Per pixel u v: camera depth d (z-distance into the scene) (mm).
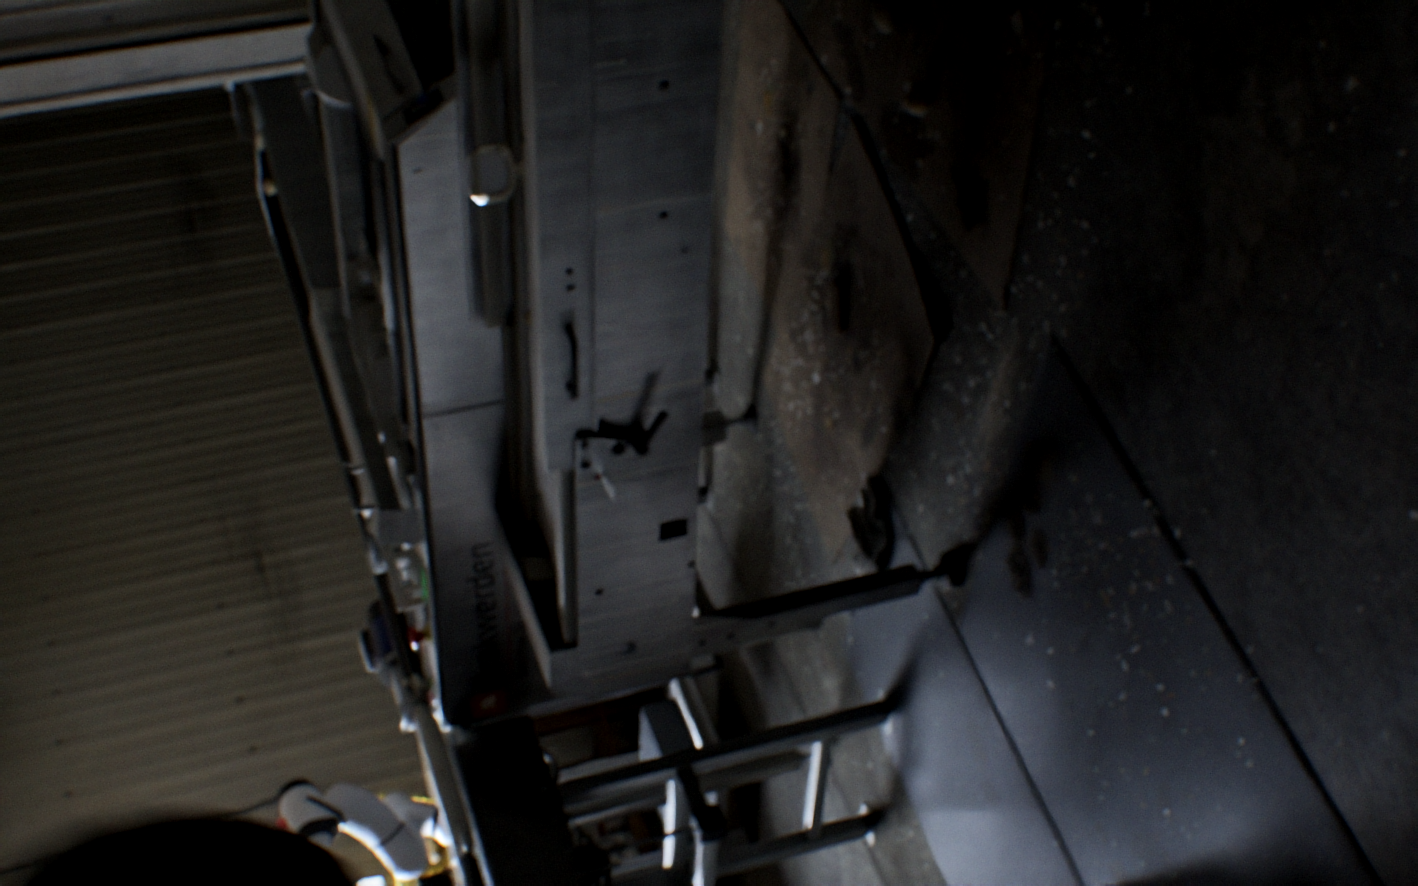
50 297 8240
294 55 4235
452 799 4491
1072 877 3367
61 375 7881
